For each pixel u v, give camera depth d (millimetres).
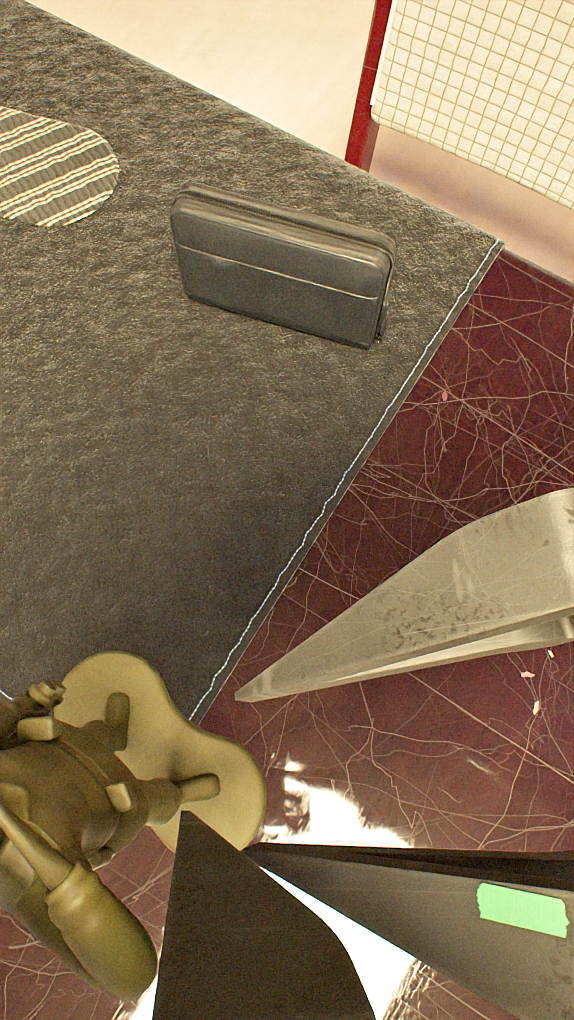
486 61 663
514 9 620
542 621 126
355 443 480
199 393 490
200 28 1394
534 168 719
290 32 1395
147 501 464
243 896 90
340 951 74
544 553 120
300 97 1342
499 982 109
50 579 447
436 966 115
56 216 531
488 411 494
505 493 475
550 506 121
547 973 106
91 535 456
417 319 512
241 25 1399
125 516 461
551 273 535
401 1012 379
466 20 645
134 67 584
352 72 1364
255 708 428
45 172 544
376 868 125
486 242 534
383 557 459
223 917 84
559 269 1227
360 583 453
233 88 1346
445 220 541
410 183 1281
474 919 114
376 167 1291
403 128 757
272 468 473
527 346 511
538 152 703
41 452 474
